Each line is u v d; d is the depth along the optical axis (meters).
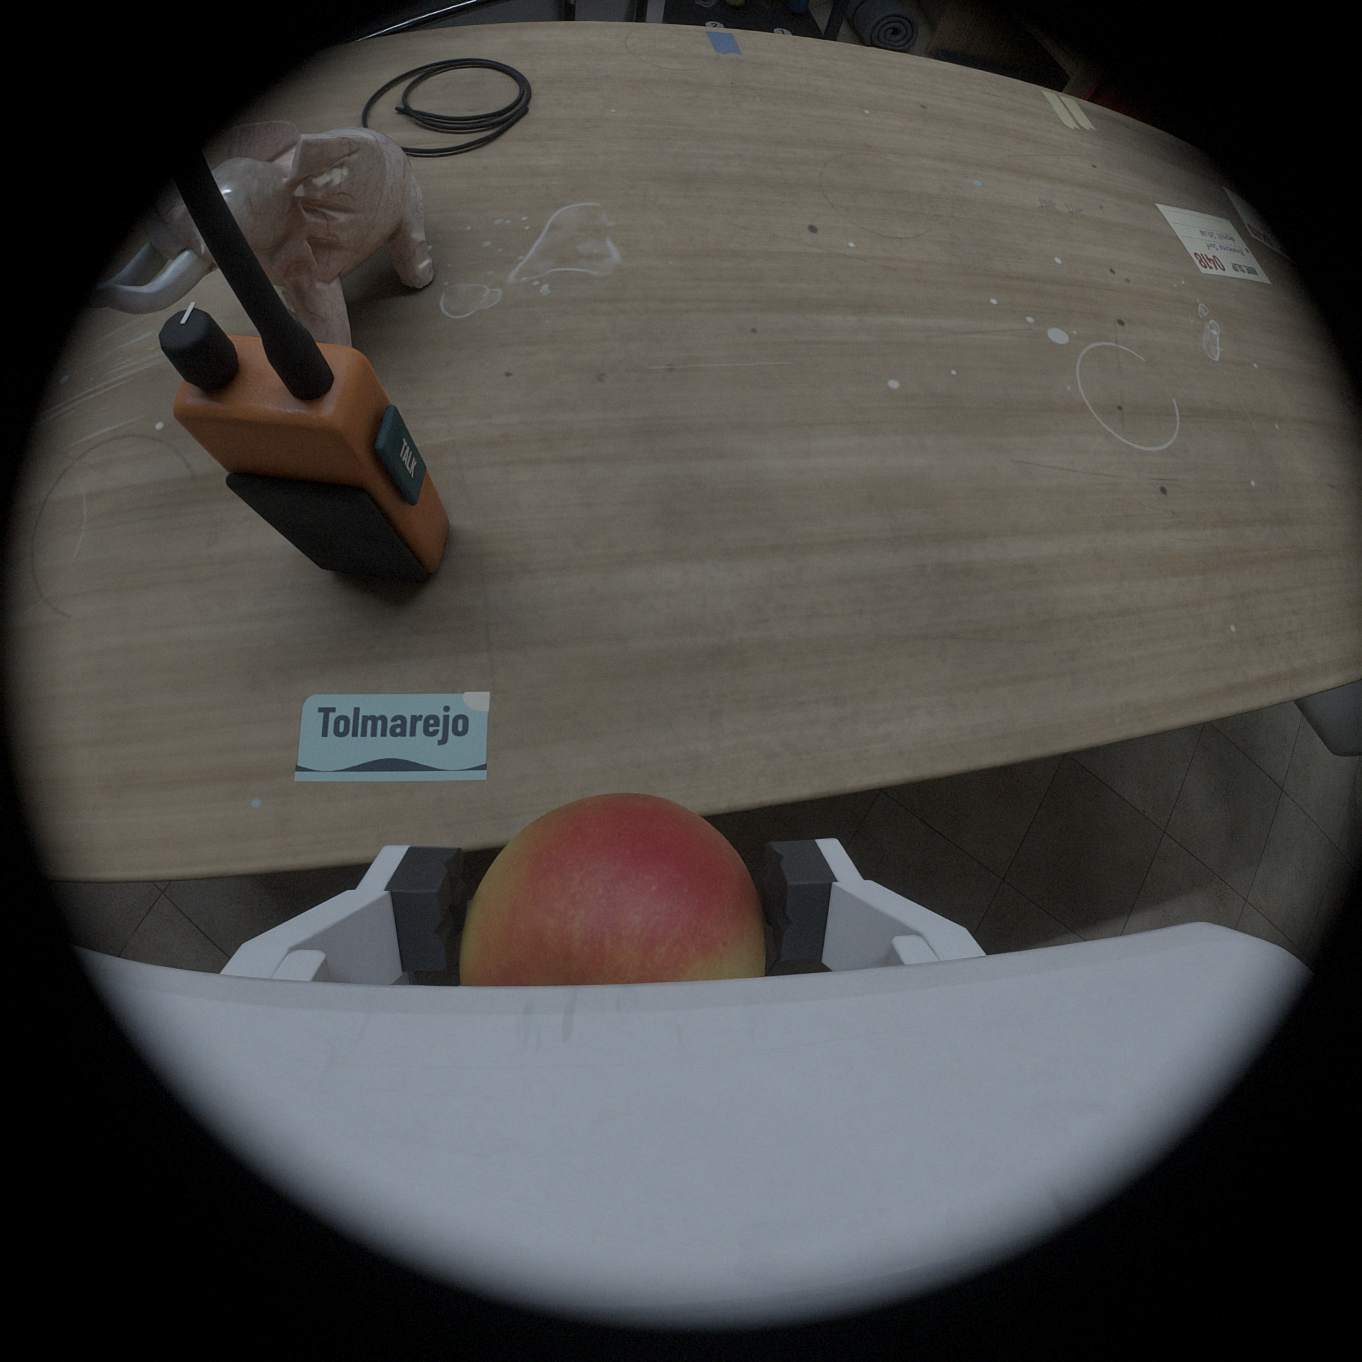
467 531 0.297
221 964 0.966
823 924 0.111
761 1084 0.059
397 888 0.100
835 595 0.318
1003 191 0.434
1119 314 0.417
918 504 0.341
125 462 0.277
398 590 0.284
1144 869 1.283
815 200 0.395
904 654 0.315
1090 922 1.232
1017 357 0.385
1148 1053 0.060
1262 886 1.321
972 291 0.395
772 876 0.120
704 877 0.106
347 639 0.274
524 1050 0.061
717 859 0.112
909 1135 0.053
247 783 0.251
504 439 0.312
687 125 0.398
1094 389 0.390
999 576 0.337
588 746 0.279
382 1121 0.051
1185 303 0.439
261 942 0.082
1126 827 1.302
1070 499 0.360
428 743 0.268
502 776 0.270
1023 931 1.206
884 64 0.463
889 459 0.346
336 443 0.175
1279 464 0.409
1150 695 0.334
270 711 0.261
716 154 0.394
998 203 0.429
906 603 0.323
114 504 0.271
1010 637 0.328
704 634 0.302
